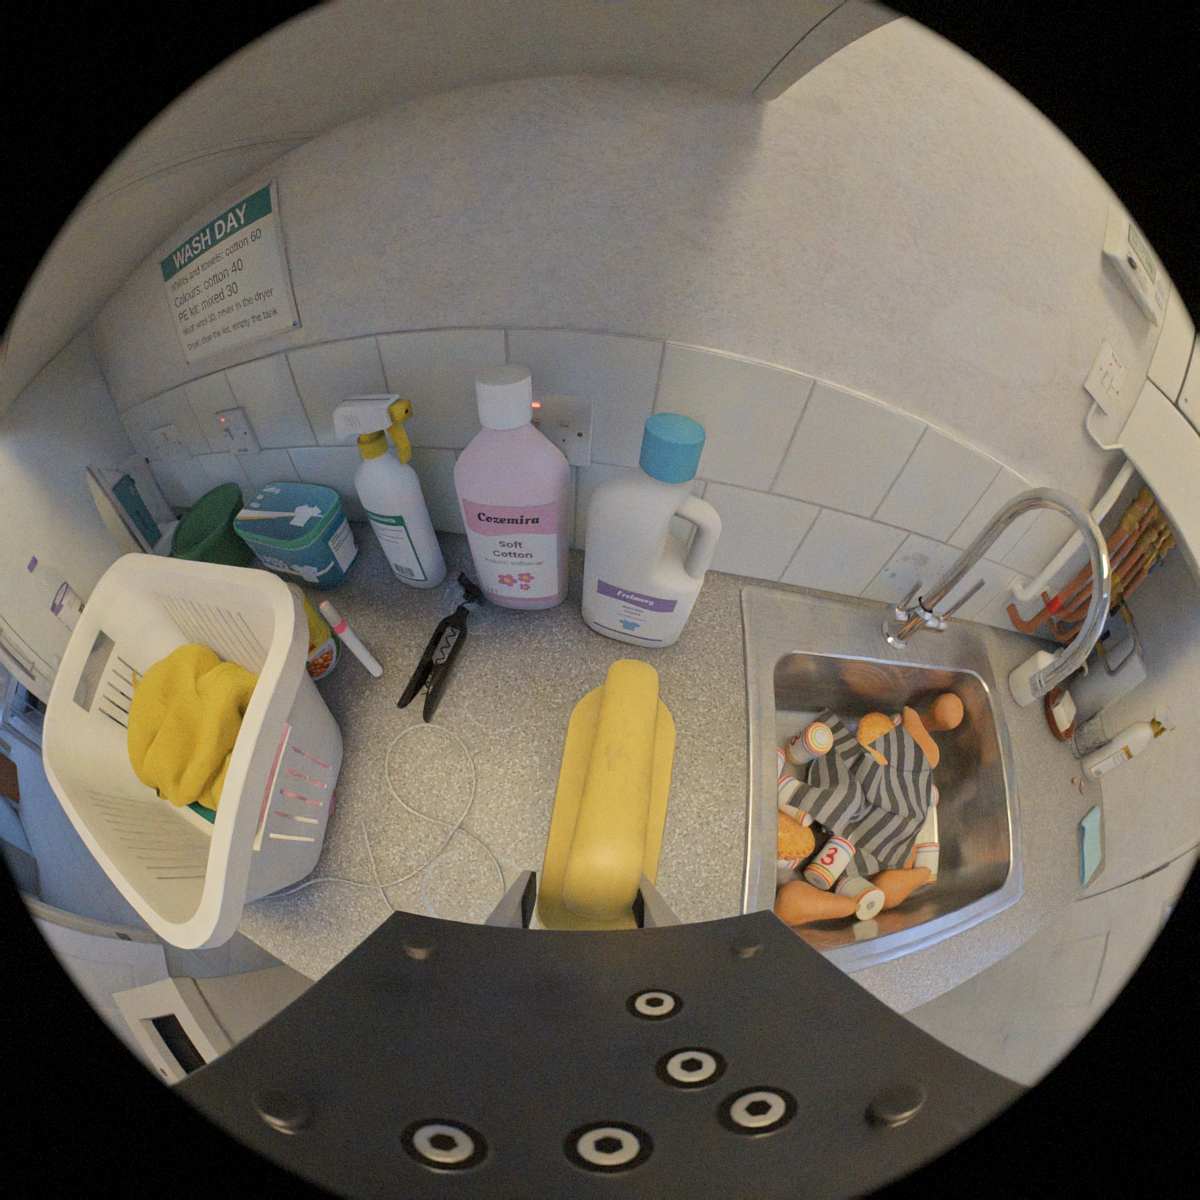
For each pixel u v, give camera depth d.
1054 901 0.199
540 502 0.353
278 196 0.165
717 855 0.337
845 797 0.441
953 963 0.211
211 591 0.258
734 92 0.113
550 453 0.336
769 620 0.507
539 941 0.055
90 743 0.172
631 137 0.166
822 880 0.410
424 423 0.411
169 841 0.184
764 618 0.509
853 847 0.431
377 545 0.539
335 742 0.341
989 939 0.213
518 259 0.266
